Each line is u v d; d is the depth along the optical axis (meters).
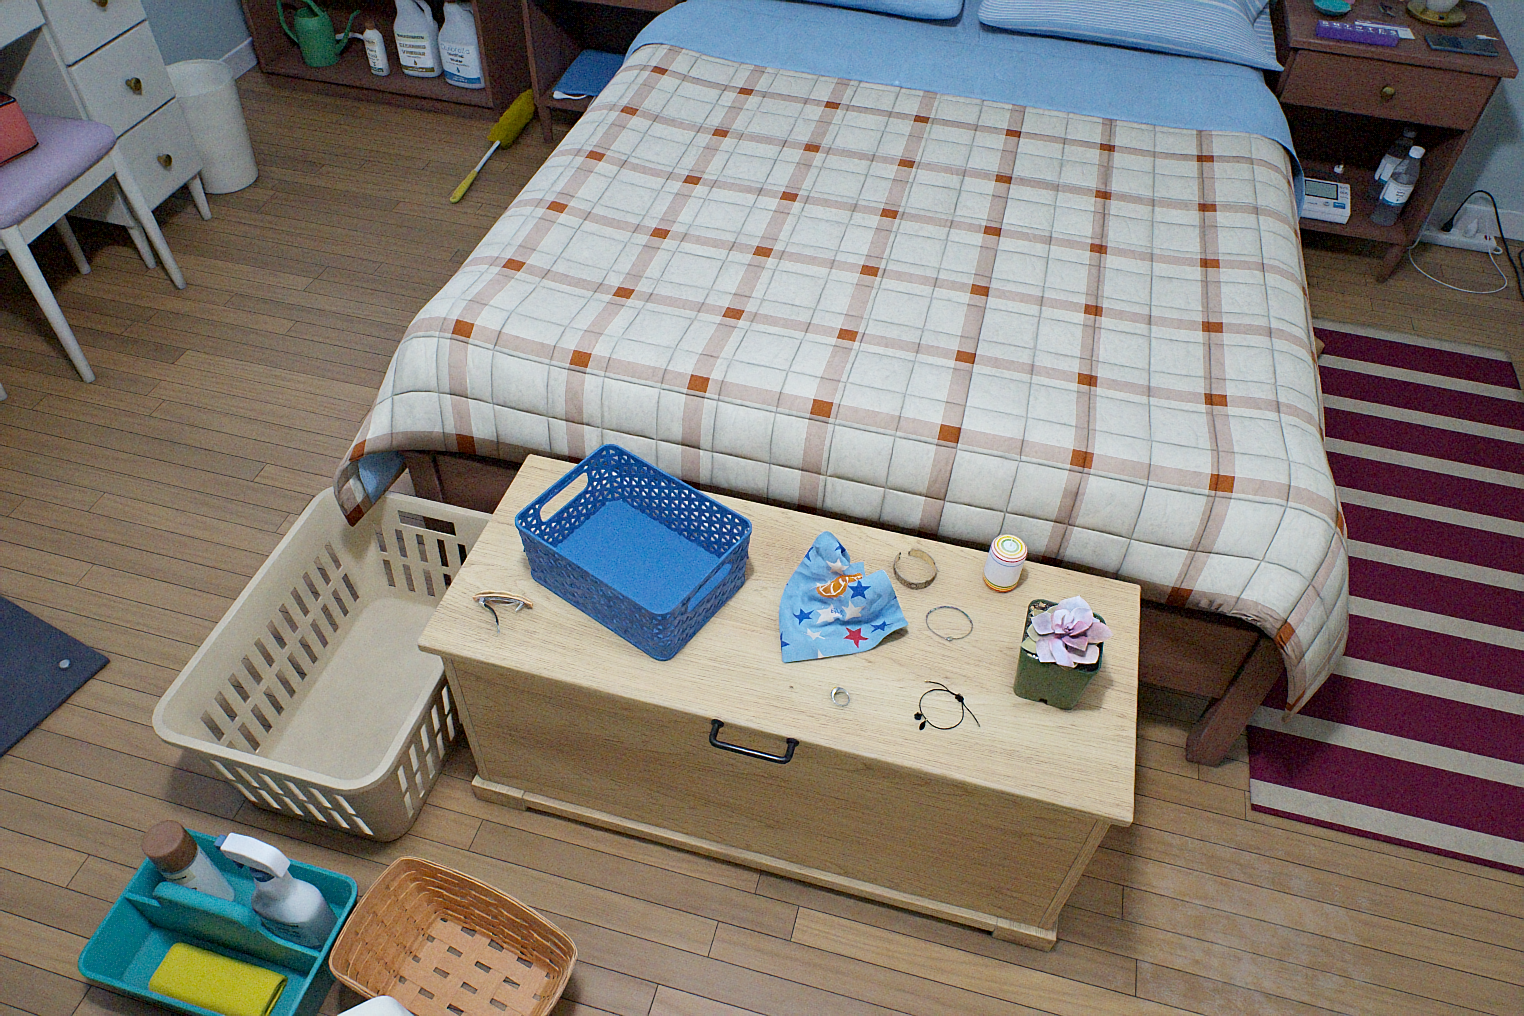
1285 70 2.553
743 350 1.660
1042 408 1.588
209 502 2.214
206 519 2.181
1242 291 1.808
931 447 1.553
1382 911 1.691
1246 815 1.799
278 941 1.500
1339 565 1.492
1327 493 1.489
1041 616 1.358
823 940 1.636
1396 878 1.729
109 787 1.772
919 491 1.588
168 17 3.169
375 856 1.706
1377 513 2.285
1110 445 1.531
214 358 2.527
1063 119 2.236
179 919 1.549
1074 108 2.264
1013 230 1.941
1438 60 2.421
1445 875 1.735
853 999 1.578
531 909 1.506
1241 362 1.678
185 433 2.351
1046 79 2.350
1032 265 1.867
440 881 1.681
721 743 1.351
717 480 1.680
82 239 2.845
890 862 1.580
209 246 2.838
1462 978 1.622
